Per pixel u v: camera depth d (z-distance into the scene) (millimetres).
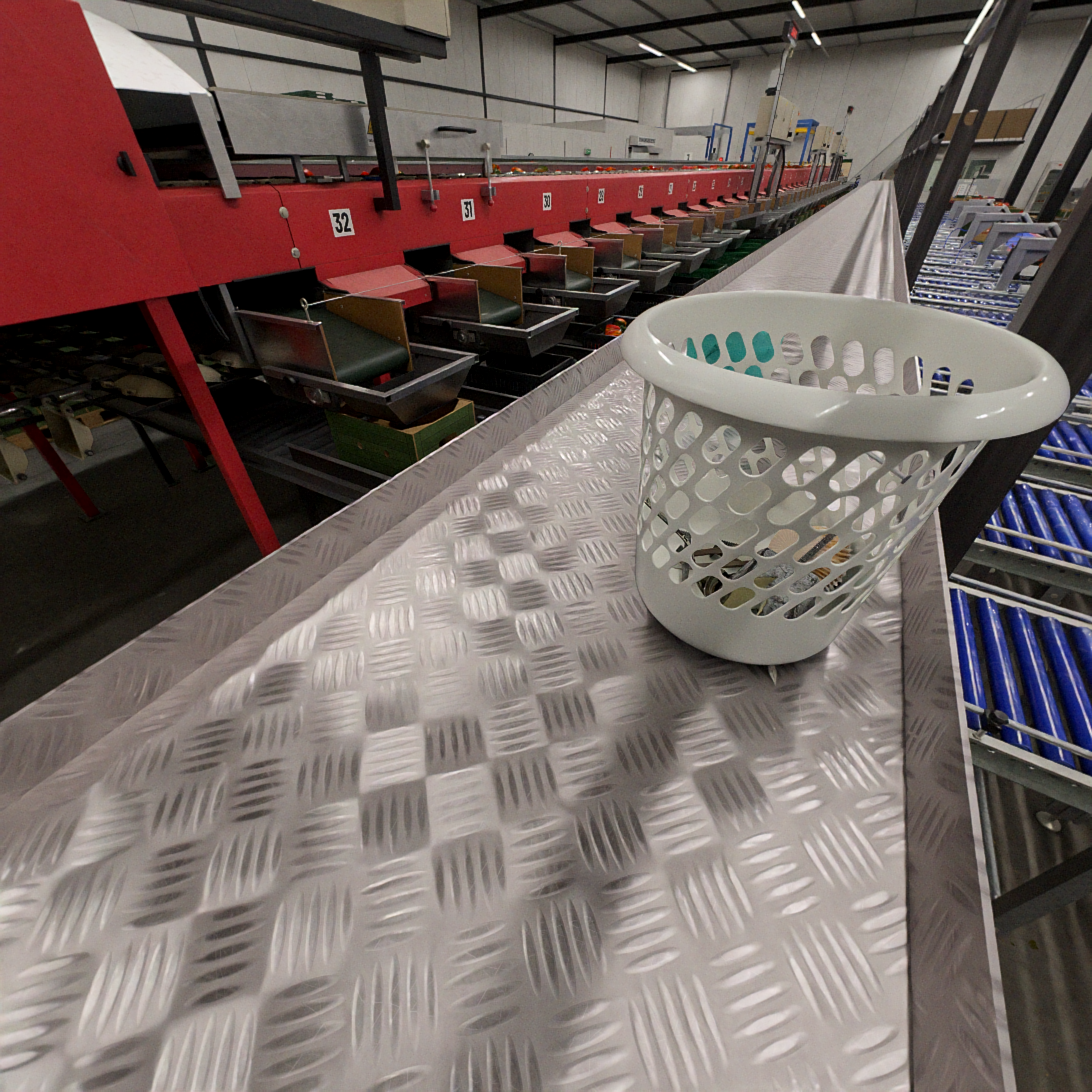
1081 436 1960
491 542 579
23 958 275
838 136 12240
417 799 342
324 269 1696
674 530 373
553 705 400
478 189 2231
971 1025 219
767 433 276
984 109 1828
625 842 317
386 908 291
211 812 337
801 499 506
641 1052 242
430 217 2038
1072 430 1960
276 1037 248
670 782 348
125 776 358
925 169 3478
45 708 352
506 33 15977
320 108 1511
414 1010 255
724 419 288
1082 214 468
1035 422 242
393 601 501
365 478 1533
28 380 1484
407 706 402
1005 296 3985
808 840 316
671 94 24240
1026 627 1117
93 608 2510
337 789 348
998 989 218
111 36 1231
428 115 1858
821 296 419
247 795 346
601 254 2970
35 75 865
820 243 2796
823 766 355
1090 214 460
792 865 305
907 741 367
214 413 1540
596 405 913
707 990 259
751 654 404
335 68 11611
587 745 371
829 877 300
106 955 276
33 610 2506
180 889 301
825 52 19826
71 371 1531
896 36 19292
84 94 923
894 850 311
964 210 6929
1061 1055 1194
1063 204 19789
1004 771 925
